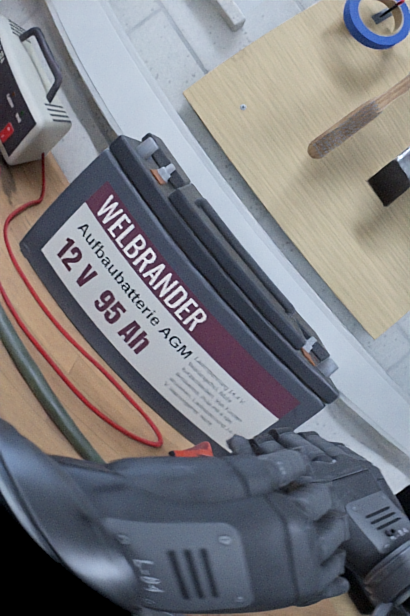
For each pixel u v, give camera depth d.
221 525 0.072
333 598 0.361
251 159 0.635
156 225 0.351
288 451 0.126
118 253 0.338
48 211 0.310
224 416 0.380
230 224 0.625
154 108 0.566
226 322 0.377
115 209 0.335
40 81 0.395
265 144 0.641
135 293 0.346
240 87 0.617
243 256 0.412
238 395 0.384
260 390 0.391
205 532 0.067
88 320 0.329
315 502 0.111
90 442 0.215
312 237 0.681
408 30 0.645
